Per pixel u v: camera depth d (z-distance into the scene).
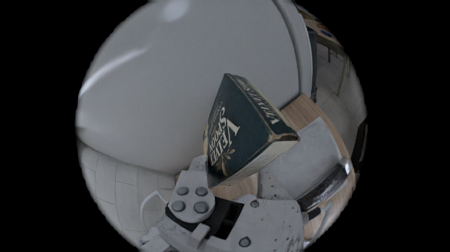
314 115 0.147
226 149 0.068
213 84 0.132
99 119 0.080
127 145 0.167
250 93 0.059
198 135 0.218
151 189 0.271
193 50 0.085
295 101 0.188
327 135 0.115
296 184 0.130
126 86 0.081
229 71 0.121
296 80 0.155
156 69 0.087
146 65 0.076
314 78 0.530
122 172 0.204
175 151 0.247
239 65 0.116
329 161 0.096
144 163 0.260
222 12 0.051
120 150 0.170
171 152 0.246
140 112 0.123
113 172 0.167
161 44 0.065
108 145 0.136
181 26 0.056
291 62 0.118
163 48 0.070
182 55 0.086
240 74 0.128
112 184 0.137
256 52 0.102
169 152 0.243
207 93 0.141
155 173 0.339
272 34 0.077
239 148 0.054
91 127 0.071
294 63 0.120
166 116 0.150
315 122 0.142
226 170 0.066
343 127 0.425
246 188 0.195
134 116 0.123
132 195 0.187
